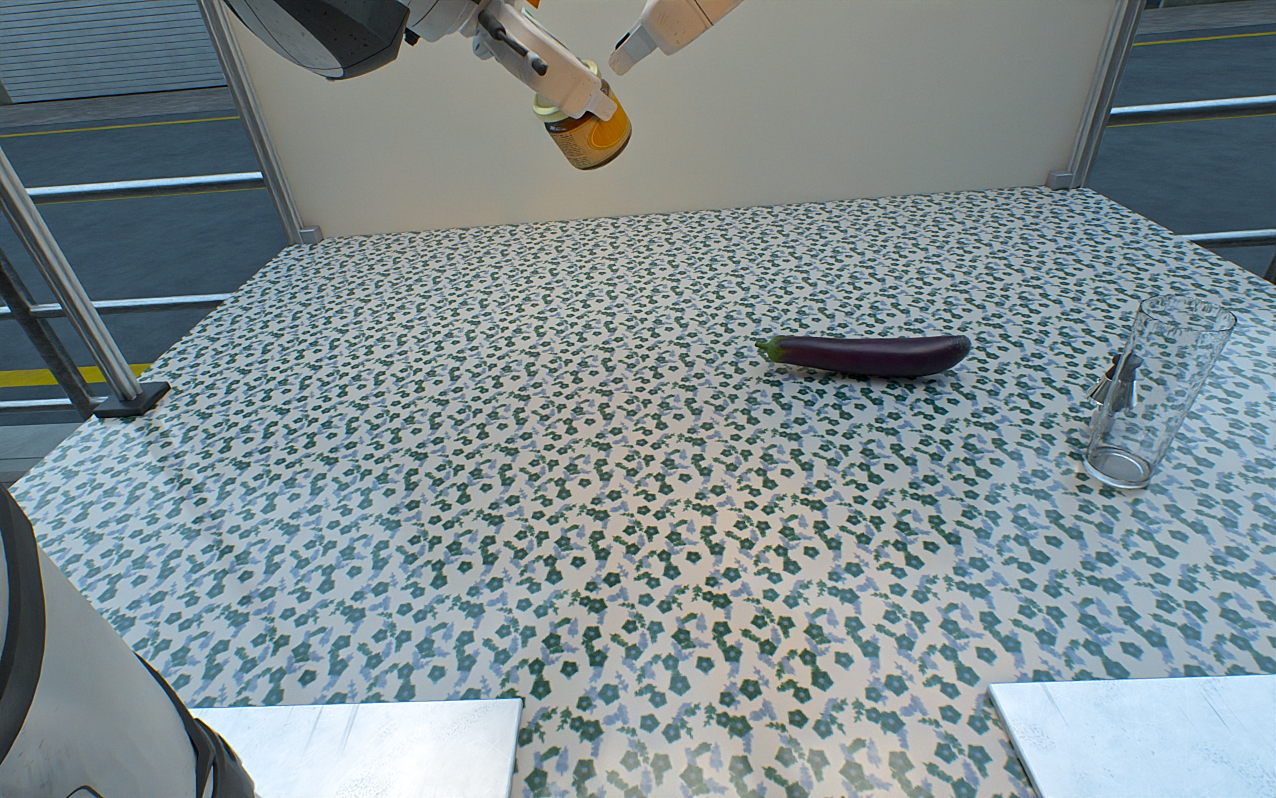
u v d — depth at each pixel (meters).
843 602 0.488
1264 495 0.542
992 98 1.114
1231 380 0.673
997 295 0.863
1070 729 0.392
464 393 0.768
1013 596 0.481
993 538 0.527
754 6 1.043
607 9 1.048
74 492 0.670
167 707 0.254
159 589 0.552
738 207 1.224
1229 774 0.365
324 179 1.205
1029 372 0.713
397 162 1.186
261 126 1.131
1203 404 0.645
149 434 0.748
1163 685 0.409
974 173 1.184
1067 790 0.365
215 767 0.274
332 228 1.257
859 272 0.954
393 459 0.674
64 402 1.869
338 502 0.626
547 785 0.397
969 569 0.504
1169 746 0.379
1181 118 1.357
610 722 0.426
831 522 0.555
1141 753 0.377
